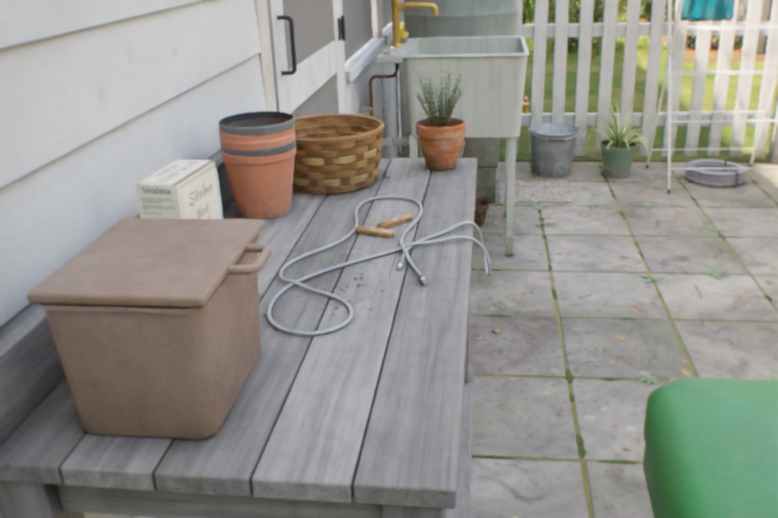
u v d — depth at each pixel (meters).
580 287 3.020
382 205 1.483
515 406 2.276
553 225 3.664
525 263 3.256
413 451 0.772
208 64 1.503
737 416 0.693
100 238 0.871
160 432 0.798
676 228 3.576
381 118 3.993
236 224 0.899
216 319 0.777
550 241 3.478
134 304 0.727
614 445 2.085
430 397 0.861
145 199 1.036
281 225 1.397
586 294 2.959
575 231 3.581
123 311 0.732
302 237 1.340
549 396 2.319
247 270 0.784
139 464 0.765
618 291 2.974
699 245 3.374
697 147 4.910
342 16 2.769
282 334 1.012
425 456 0.763
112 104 1.120
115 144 1.142
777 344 2.553
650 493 0.752
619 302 2.886
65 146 0.994
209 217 1.116
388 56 3.060
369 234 1.337
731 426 0.682
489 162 3.922
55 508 0.824
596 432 2.143
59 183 0.992
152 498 0.812
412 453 0.769
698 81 4.393
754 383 0.755
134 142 1.203
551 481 1.957
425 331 1.005
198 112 1.467
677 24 4.288
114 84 1.128
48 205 0.966
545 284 3.057
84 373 0.776
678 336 2.634
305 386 0.891
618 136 4.282
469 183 1.595
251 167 1.377
